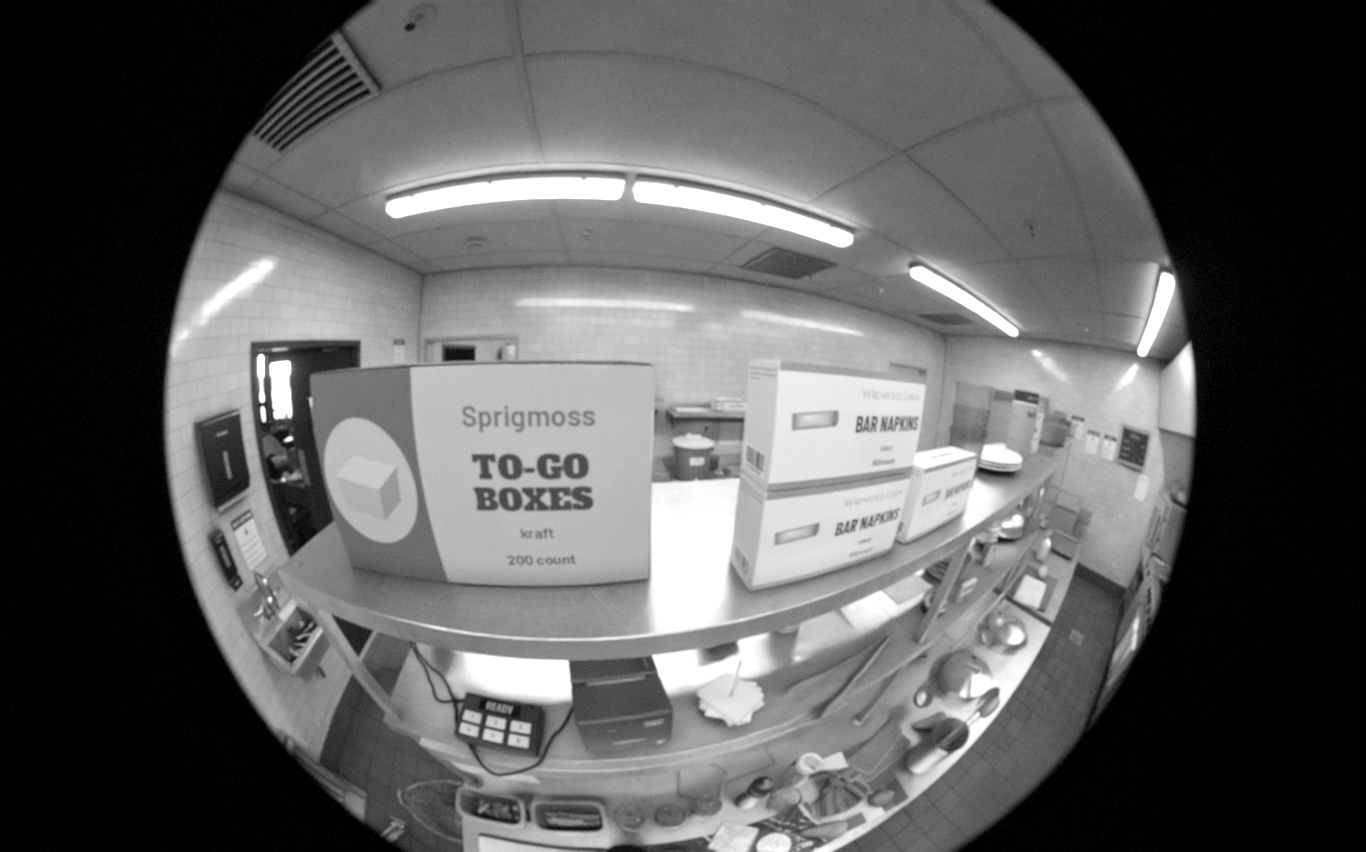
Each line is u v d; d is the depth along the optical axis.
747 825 0.281
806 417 0.291
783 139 0.787
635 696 0.349
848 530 0.334
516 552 0.285
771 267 2.341
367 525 0.225
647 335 2.780
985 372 3.160
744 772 0.465
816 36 0.302
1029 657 0.439
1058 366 1.925
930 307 2.604
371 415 0.216
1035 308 1.432
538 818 0.226
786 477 0.299
